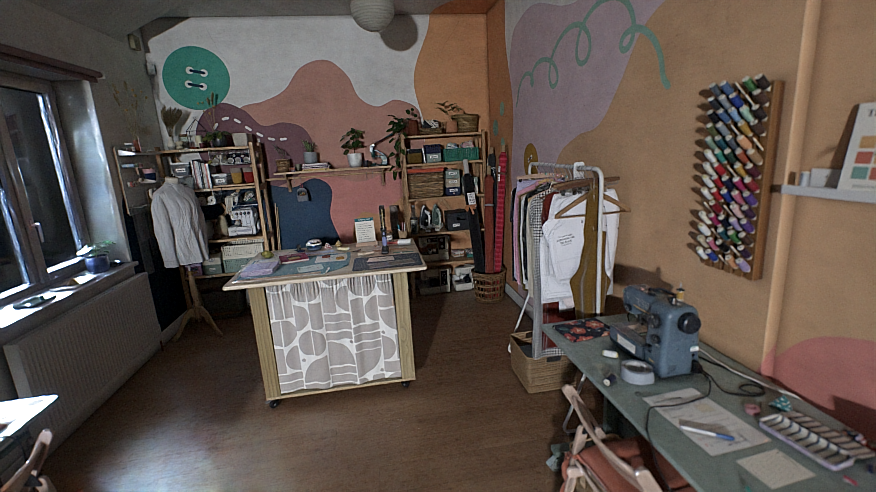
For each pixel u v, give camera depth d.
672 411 1.414
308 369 2.802
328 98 4.457
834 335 1.377
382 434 2.510
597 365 1.727
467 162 4.441
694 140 1.822
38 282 2.881
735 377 1.588
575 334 1.987
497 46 4.281
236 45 4.211
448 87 4.638
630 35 2.182
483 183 4.568
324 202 4.677
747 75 1.543
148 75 4.117
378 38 4.414
